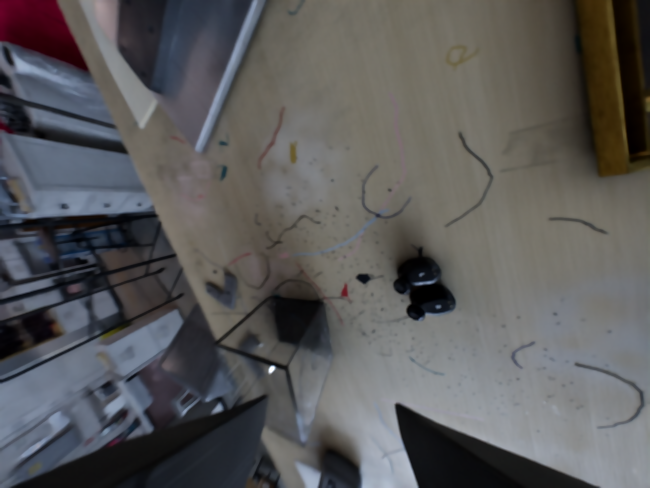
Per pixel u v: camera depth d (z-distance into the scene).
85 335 3.301
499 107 0.088
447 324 0.128
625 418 0.100
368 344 0.162
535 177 0.090
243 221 0.189
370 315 0.153
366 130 0.116
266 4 0.122
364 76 0.109
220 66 0.140
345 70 0.112
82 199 1.253
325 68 0.117
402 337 0.146
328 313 0.173
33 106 0.958
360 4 0.101
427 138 0.104
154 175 0.238
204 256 0.239
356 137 0.120
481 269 0.110
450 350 0.132
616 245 0.084
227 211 0.195
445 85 0.095
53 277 2.935
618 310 0.090
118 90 0.221
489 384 0.126
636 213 0.079
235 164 0.172
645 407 0.095
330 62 0.115
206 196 0.204
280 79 0.131
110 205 1.477
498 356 0.119
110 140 1.418
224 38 0.132
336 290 0.161
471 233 0.107
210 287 0.246
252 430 0.069
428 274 0.111
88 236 2.105
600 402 0.103
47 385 2.854
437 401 0.148
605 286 0.090
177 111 0.174
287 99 0.133
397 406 0.078
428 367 0.143
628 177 0.078
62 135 1.241
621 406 0.099
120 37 0.166
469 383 0.132
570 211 0.088
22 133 1.263
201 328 0.704
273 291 0.198
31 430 2.642
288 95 0.132
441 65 0.093
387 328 0.149
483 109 0.091
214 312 0.269
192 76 0.154
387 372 0.162
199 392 0.561
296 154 0.142
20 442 2.554
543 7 0.075
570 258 0.092
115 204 1.489
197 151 0.180
